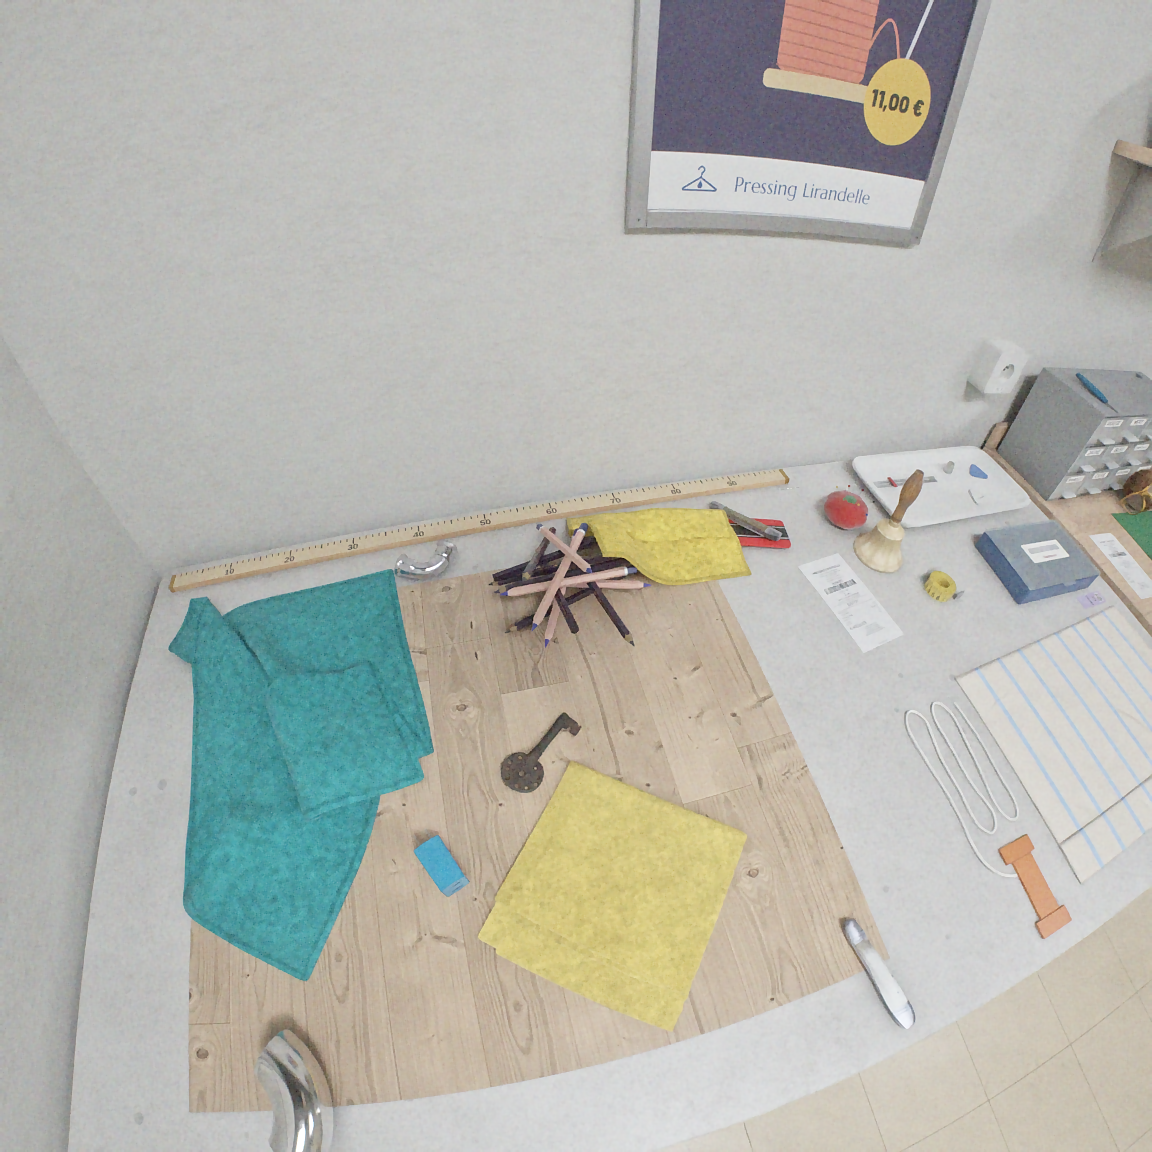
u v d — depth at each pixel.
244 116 0.390
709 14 0.395
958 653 0.657
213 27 0.324
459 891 0.488
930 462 0.927
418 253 0.545
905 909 0.458
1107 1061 0.848
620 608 0.712
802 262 0.640
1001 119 0.499
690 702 0.623
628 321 0.667
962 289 0.703
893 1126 0.853
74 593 0.565
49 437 0.538
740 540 0.779
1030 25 0.406
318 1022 0.399
